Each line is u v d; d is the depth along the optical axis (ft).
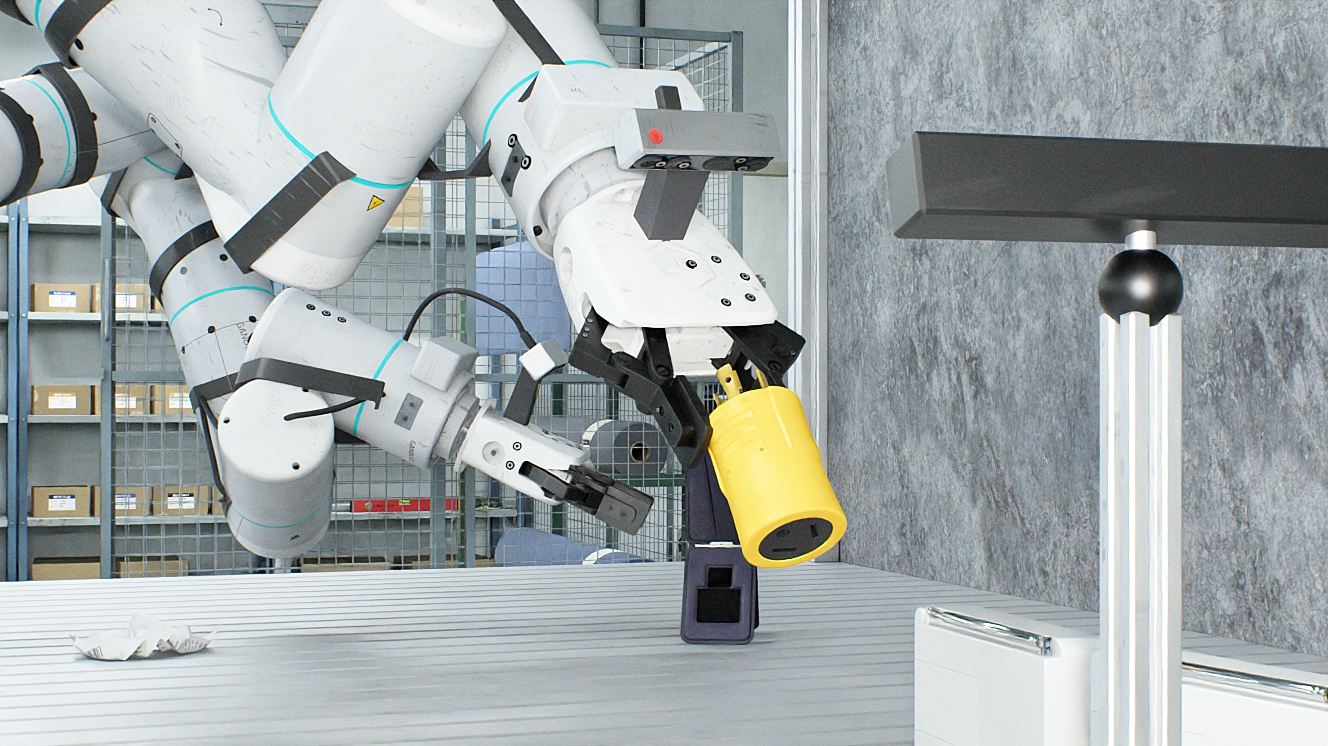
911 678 5.093
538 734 4.297
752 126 3.529
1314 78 5.556
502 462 5.796
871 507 8.189
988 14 7.287
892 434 8.011
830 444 8.568
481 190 28.841
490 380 20.073
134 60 3.900
